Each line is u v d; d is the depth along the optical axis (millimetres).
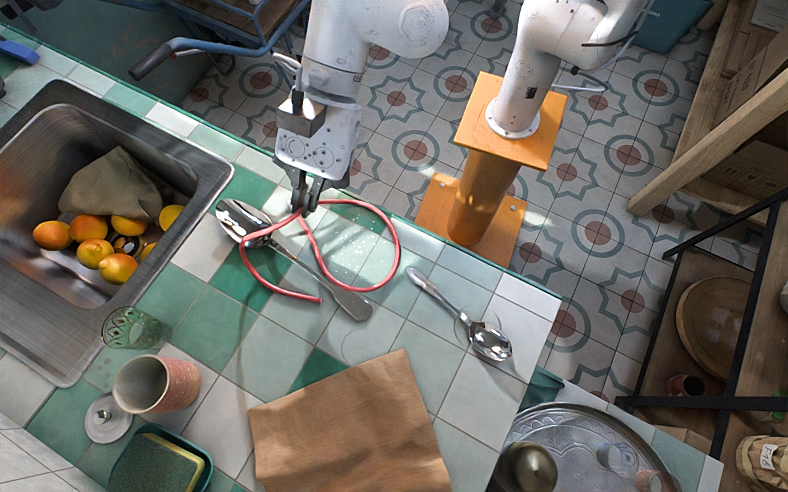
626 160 1691
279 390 579
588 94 1809
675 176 1338
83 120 794
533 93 806
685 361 1292
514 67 781
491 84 985
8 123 742
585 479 795
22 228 809
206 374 588
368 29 444
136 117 744
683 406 1030
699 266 1401
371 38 453
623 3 586
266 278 637
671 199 1623
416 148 1725
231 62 1900
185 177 777
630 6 584
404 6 427
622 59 1875
